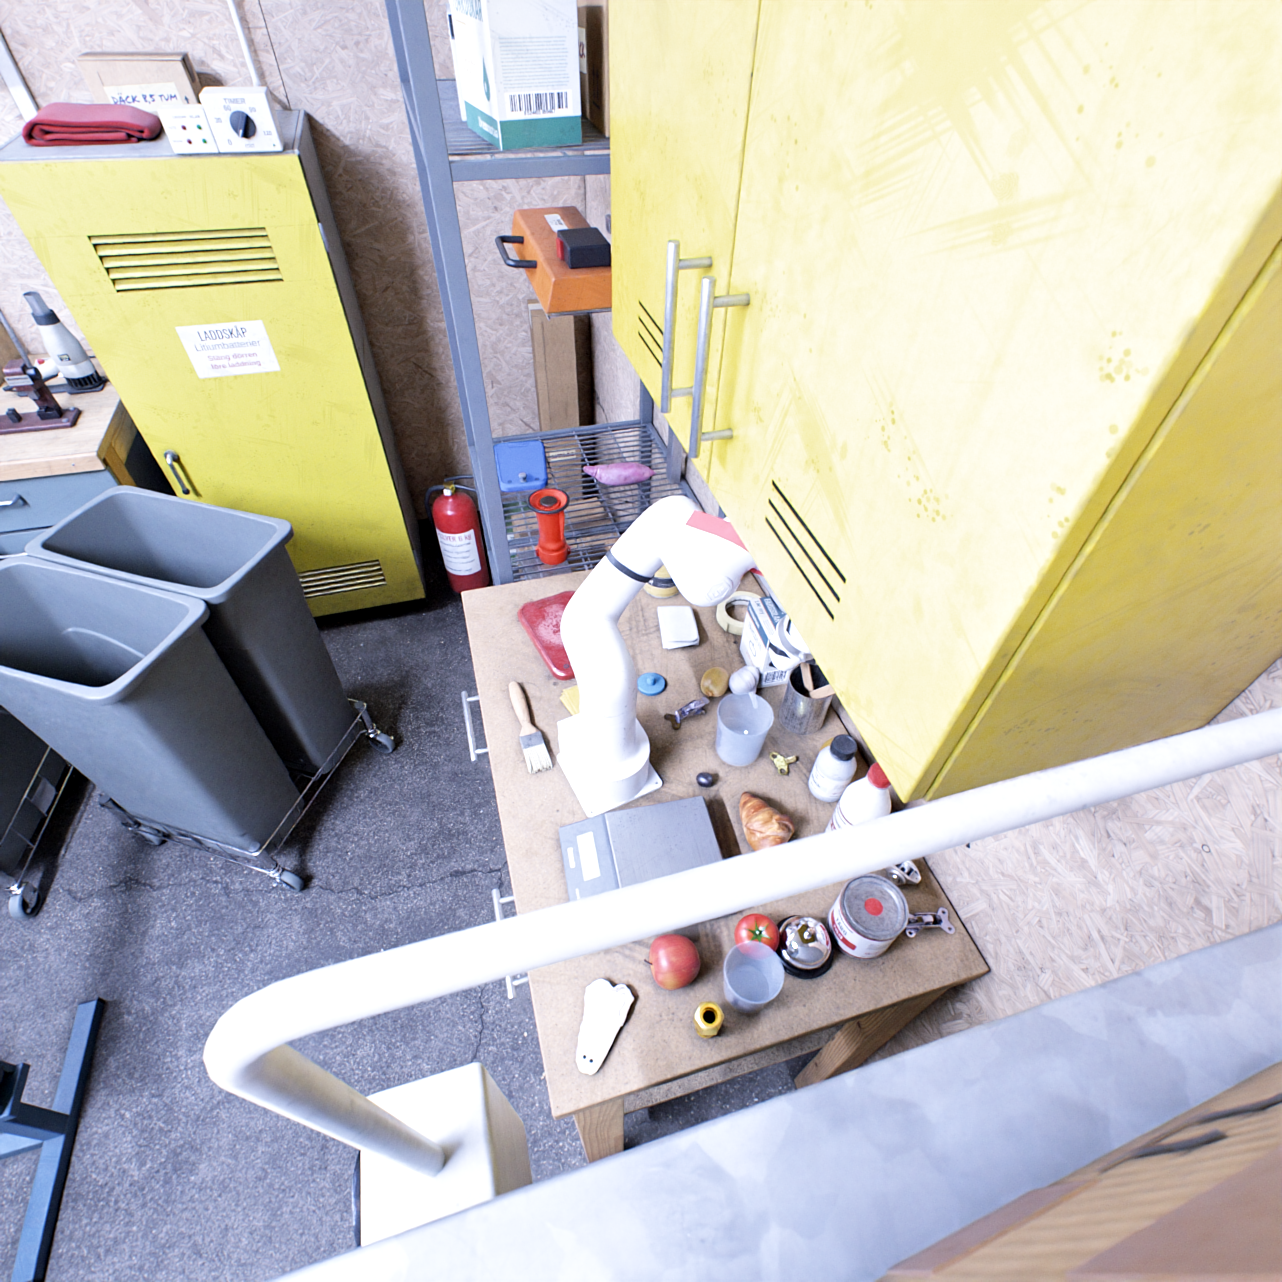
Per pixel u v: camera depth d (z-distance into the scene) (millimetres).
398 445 2592
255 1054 177
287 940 1787
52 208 1489
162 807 1671
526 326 2409
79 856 1930
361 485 2152
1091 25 264
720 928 942
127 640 1583
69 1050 1578
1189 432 288
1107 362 283
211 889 1874
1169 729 546
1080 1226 127
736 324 619
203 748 1486
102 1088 1559
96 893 1860
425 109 843
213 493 2036
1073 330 295
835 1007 876
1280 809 525
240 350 1783
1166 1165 142
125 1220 1407
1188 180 242
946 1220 177
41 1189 1411
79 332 2046
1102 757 233
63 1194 1433
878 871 1003
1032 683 417
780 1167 184
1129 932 685
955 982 903
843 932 895
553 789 1085
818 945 886
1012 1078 199
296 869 1919
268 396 1884
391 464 2228
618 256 936
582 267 1164
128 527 1687
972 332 350
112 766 1544
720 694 1196
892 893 898
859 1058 1302
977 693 411
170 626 1476
